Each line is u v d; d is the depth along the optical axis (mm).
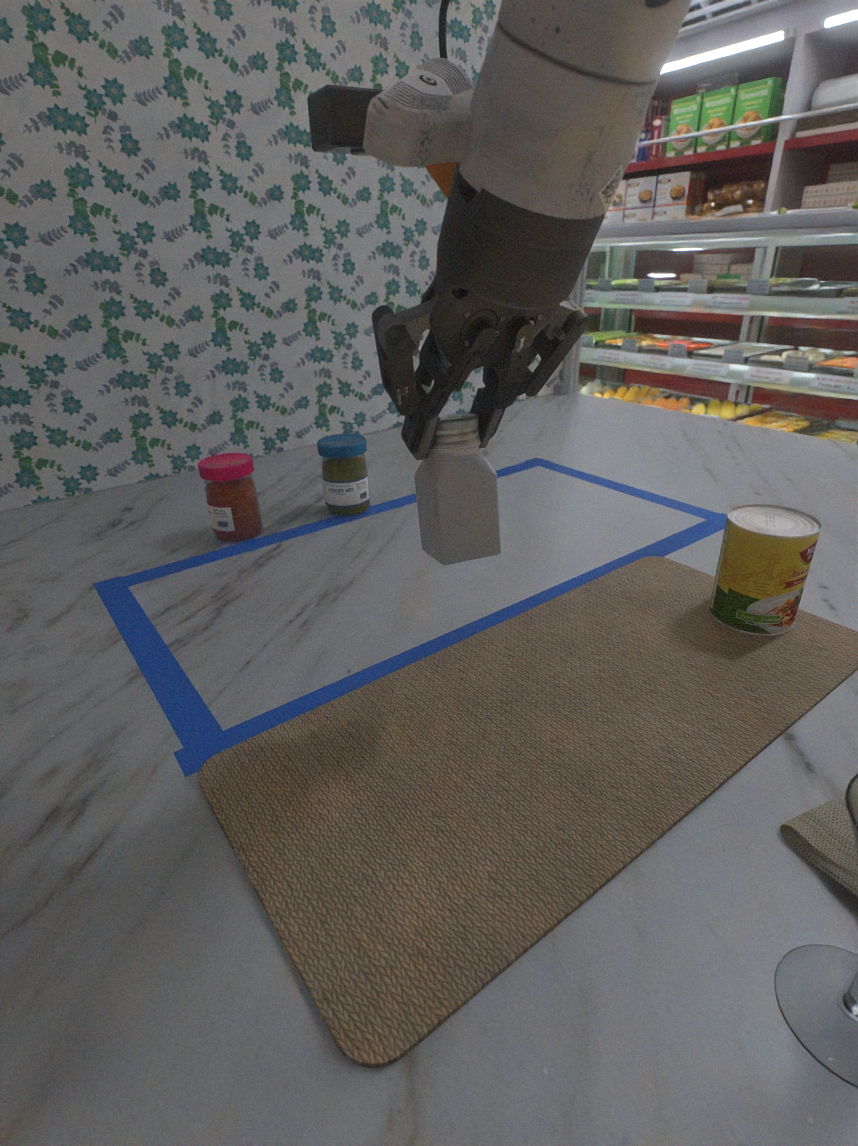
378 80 1043
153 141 894
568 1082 276
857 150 2867
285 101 974
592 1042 289
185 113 904
